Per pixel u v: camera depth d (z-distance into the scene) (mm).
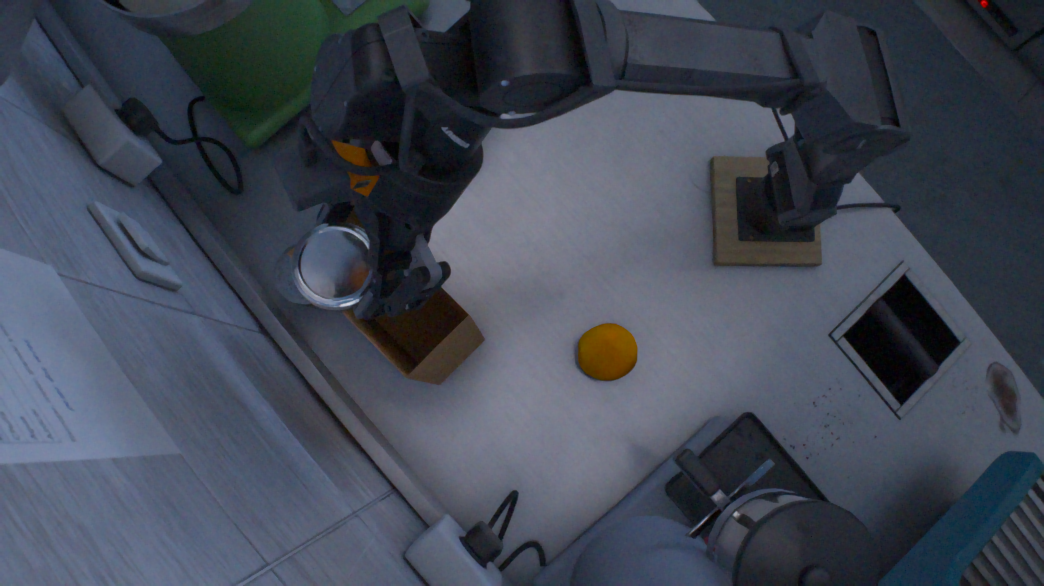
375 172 462
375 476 844
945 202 1894
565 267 964
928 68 1940
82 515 306
